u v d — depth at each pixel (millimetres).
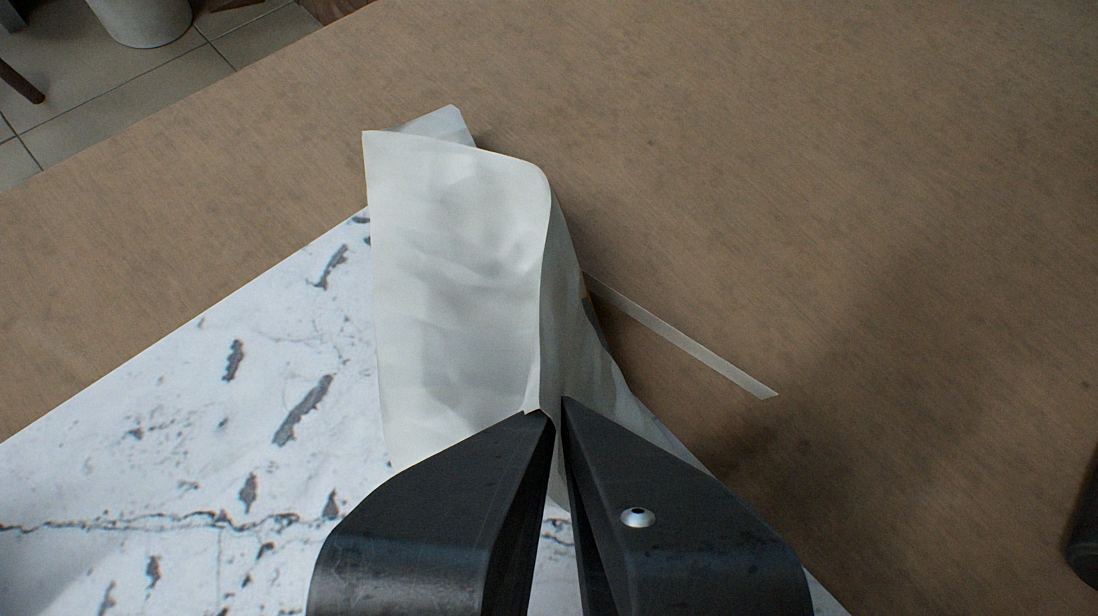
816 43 304
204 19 1343
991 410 228
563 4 301
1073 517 213
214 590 181
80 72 1253
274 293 223
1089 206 274
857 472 213
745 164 268
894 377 230
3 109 1199
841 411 223
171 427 200
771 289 242
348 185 246
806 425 219
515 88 275
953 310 245
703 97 282
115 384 204
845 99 290
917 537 206
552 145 263
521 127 266
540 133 265
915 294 247
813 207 261
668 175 262
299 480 196
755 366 227
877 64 302
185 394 205
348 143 255
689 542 71
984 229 264
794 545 201
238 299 221
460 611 66
